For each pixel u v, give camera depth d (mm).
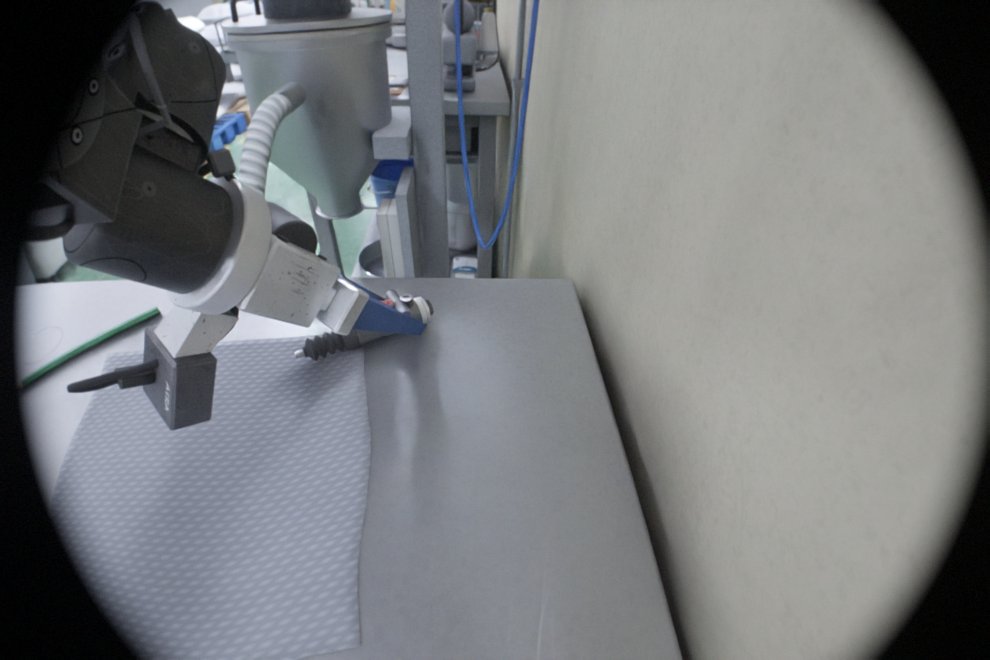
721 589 191
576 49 461
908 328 104
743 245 181
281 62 608
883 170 110
